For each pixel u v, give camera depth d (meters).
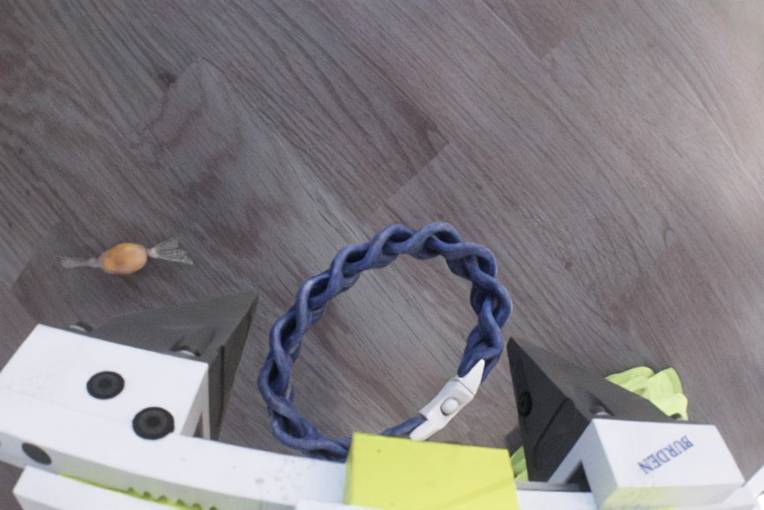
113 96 0.288
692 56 0.279
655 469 0.098
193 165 0.294
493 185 0.294
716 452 0.105
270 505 0.077
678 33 0.277
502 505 0.073
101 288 0.306
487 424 0.315
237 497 0.076
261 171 0.294
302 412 0.316
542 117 0.287
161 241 0.301
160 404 0.089
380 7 0.279
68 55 0.283
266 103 0.288
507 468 0.080
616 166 0.291
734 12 0.990
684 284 0.301
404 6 0.279
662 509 0.098
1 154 0.293
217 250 0.301
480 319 0.166
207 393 0.105
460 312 0.305
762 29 0.993
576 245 0.298
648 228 0.296
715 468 0.100
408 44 0.282
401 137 0.290
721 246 0.297
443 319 0.306
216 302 0.146
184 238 0.300
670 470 0.098
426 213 0.296
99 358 0.094
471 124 0.289
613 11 0.276
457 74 0.284
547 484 0.109
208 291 0.305
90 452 0.074
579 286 0.302
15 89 0.286
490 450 0.083
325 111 0.289
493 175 0.293
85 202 0.298
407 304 0.304
